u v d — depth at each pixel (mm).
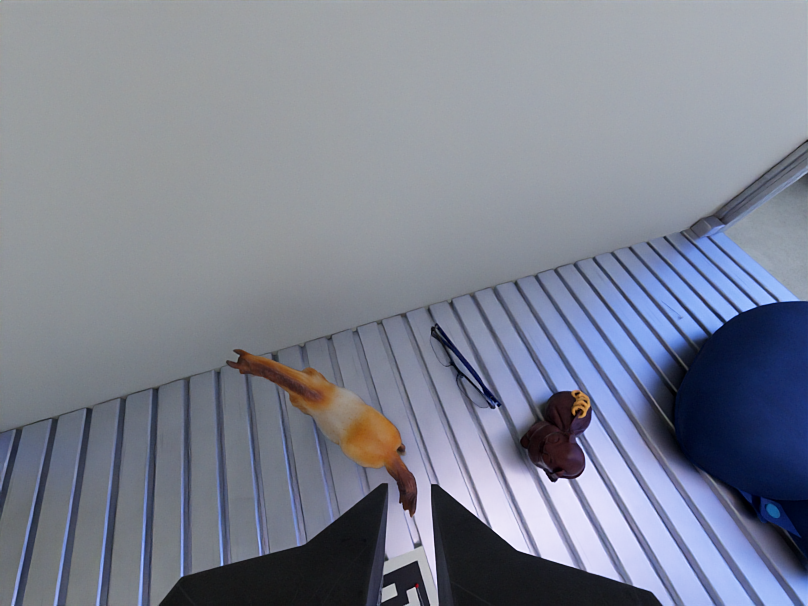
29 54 131
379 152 227
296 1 144
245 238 253
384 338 471
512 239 400
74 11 125
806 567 340
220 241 247
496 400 392
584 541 341
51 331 269
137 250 229
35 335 267
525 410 410
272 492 359
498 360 445
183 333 336
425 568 327
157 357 359
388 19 162
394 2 156
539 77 218
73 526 345
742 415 332
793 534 336
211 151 188
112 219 203
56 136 157
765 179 488
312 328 425
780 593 323
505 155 271
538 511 355
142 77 149
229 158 195
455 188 285
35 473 364
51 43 130
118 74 145
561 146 284
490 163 273
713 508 359
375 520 82
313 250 292
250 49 153
